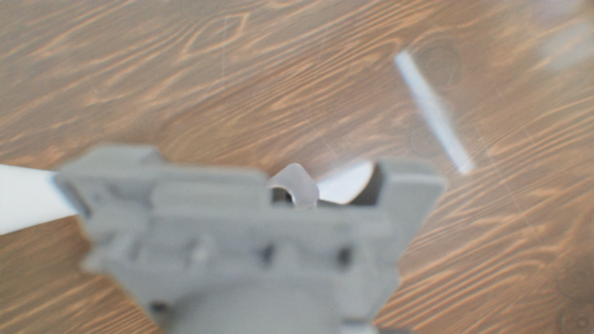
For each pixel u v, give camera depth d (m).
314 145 0.284
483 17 0.298
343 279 0.054
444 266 0.272
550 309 0.267
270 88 0.291
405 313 0.267
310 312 0.056
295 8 0.300
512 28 0.297
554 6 0.299
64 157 0.284
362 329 0.070
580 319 0.266
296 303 0.055
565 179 0.280
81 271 0.272
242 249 0.056
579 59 0.293
